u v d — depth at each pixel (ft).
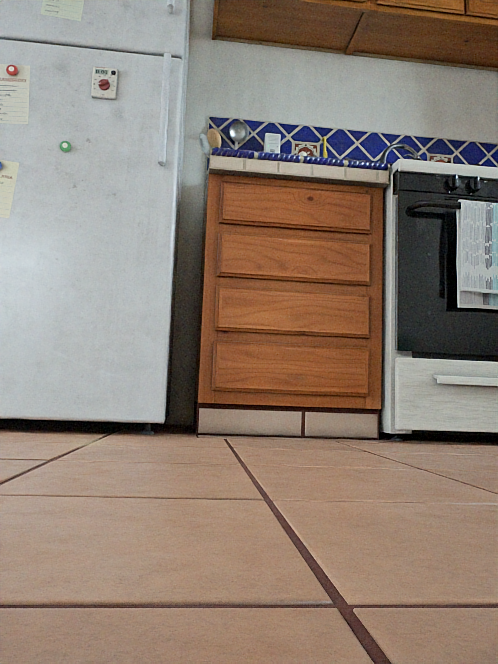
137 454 3.634
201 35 8.244
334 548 1.491
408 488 2.600
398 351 5.857
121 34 5.583
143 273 5.338
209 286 5.819
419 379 5.673
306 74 8.382
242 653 0.858
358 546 1.521
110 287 5.284
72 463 3.055
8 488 2.213
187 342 7.705
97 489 2.265
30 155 5.332
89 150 5.409
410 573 1.295
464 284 5.576
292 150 8.192
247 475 2.845
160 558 1.343
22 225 5.248
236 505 2.040
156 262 5.366
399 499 2.293
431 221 5.876
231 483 2.553
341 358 5.836
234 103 8.187
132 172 5.437
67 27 5.521
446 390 5.695
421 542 1.590
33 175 5.314
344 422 5.884
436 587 1.203
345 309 5.902
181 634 0.919
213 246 5.873
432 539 1.630
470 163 8.520
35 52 5.453
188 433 5.829
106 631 0.920
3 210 5.241
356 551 1.469
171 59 5.618
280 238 5.905
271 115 8.237
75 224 5.311
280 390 5.735
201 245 7.884
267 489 2.423
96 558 1.324
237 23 7.956
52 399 5.104
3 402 5.048
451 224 5.900
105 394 5.167
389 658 0.873
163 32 5.640
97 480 2.497
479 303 5.689
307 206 5.980
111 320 5.251
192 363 7.681
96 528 1.616
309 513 1.941
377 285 6.050
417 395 5.651
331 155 8.252
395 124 8.470
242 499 2.190
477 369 5.763
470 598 1.142
